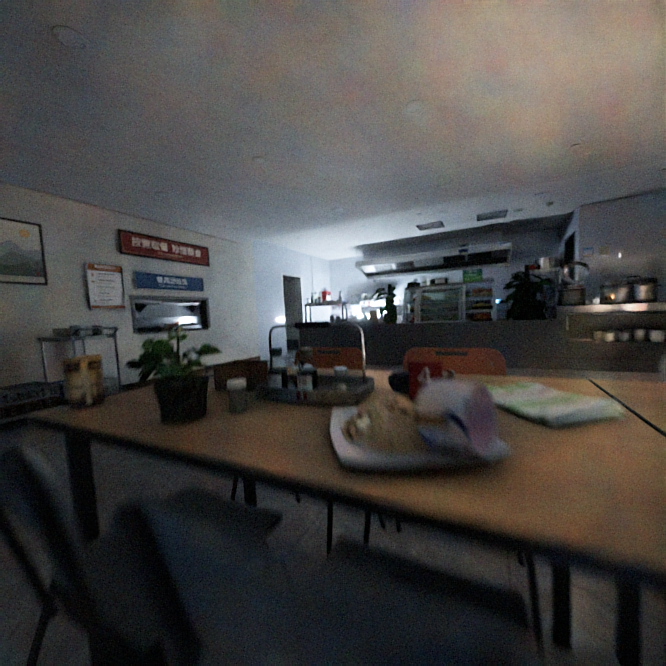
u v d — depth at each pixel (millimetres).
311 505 1550
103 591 597
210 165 3159
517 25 1749
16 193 3374
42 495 408
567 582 842
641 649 841
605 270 5526
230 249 6171
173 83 2051
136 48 1777
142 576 262
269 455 478
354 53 1884
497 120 2632
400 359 5460
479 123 2663
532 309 4832
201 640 296
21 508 493
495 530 298
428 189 4066
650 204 5189
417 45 1849
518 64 2032
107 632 467
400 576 598
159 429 618
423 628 153
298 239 7096
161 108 2285
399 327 5418
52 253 3647
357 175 3552
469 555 1189
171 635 283
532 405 608
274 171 3356
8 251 3306
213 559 231
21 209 3409
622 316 4395
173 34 1702
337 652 195
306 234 6709
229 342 6119
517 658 134
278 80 2069
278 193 3958
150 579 265
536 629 711
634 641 786
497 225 6733
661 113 2646
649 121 2757
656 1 1648
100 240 4101
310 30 1718
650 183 4722
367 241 7645
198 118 2418
